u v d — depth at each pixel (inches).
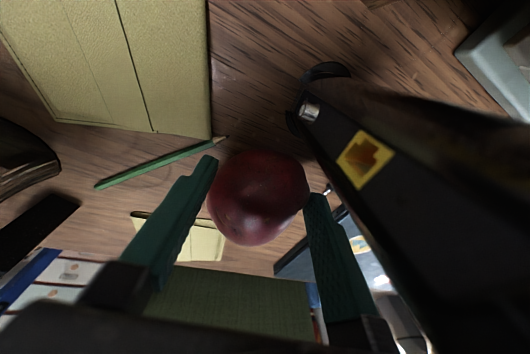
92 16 3.18
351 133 2.17
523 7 3.16
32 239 5.59
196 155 5.72
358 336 2.35
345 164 2.15
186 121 4.61
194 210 2.82
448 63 4.24
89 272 36.50
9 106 4.48
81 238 8.75
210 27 3.62
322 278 3.24
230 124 5.05
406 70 4.31
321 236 3.64
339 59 4.09
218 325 11.52
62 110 4.29
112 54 3.56
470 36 3.77
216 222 4.40
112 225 8.12
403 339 110.02
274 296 14.14
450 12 3.62
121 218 7.80
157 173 6.16
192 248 9.27
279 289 14.69
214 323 11.52
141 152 5.55
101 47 3.48
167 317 10.89
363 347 2.24
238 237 4.27
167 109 4.38
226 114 4.85
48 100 4.31
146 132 5.11
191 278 12.88
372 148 2.03
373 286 13.77
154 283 2.08
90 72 3.79
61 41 3.42
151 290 2.23
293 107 4.55
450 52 4.09
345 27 3.71
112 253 9.92
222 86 4.37
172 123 4.63
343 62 4.14
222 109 4.75
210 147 5.28
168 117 4.52
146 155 5.64
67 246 9.21
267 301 13.68
